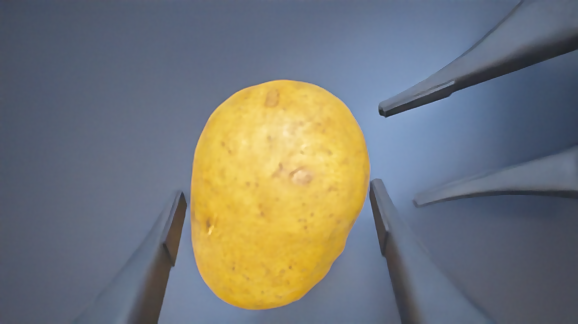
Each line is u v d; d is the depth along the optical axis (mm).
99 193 331
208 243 147
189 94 356
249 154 127
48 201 332
